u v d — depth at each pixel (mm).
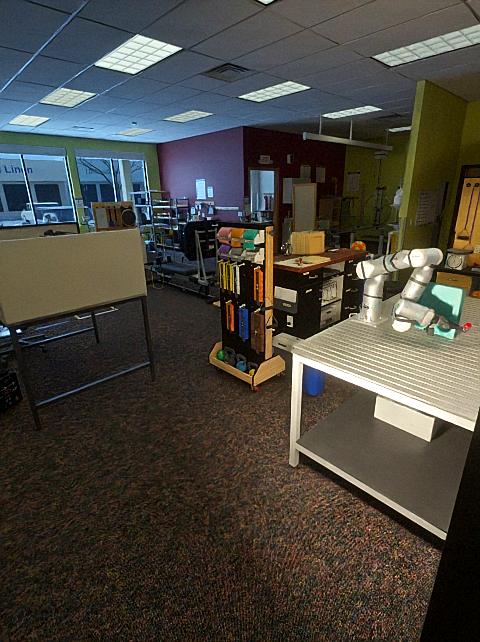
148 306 5677
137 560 1743
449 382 1649
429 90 5288
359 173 11428
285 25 3343
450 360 1859
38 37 3489
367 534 1851
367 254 4024
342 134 9971
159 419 2830
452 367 1793
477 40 3858
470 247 4369
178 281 7249
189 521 1945
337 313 4040
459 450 2105
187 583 1636
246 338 3218
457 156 6778
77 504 2066
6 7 2923
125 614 1520
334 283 3966
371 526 1895
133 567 1711
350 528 1886
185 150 10192
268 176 14209
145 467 2336
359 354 1947
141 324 4900
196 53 3971
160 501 2075
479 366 1794
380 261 2141
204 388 3265
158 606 1547
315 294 3513
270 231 2743
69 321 5073
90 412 2939
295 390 2093
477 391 1571
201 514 1986
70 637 1444
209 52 3950
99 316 5256
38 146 9007
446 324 1950
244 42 3705
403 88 5519
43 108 6324
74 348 4174
